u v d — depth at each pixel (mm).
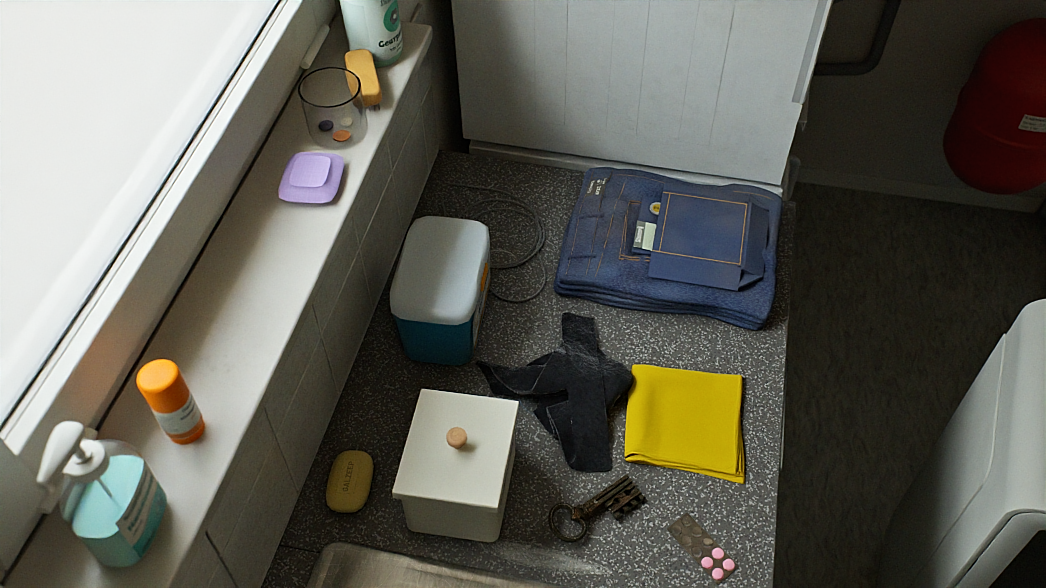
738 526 1263
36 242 861
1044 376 1443
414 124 1533
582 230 1526
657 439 1333
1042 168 2353
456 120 1829
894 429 2395
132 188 988
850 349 2543
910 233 2797
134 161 984
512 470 1312
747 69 1474
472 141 1724
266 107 1188
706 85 1511
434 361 1413
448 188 1645
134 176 988
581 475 1308
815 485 2299
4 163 809
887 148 2784
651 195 1567
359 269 1379
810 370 2502
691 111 1554
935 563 1643
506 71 1572
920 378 2488
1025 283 2682
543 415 1358
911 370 2503
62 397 885
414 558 1231
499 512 1218
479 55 1559
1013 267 2718
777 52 1442
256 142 1222
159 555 900
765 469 1315
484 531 1220
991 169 2373
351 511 1261
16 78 808
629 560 1234
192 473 951
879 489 2294
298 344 1196
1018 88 2215
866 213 2846
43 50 834
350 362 1408
